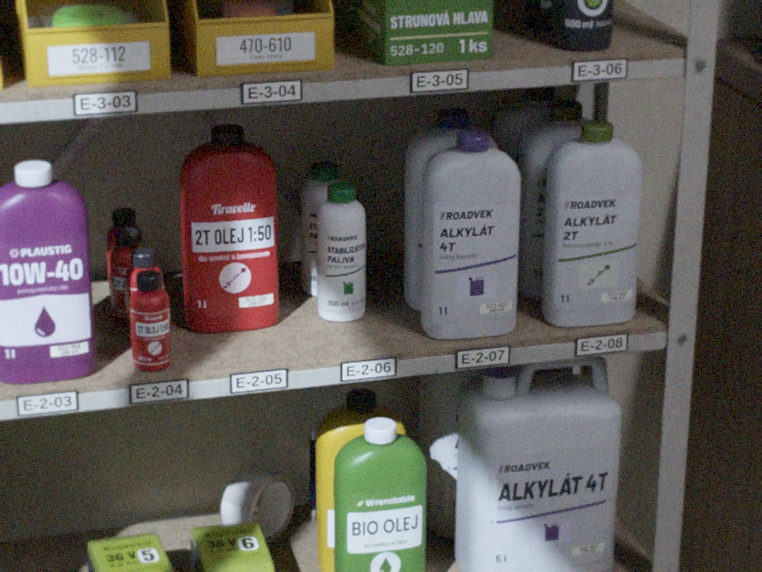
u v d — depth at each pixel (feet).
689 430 8.917
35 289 6.809
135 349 7.036
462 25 6.894
